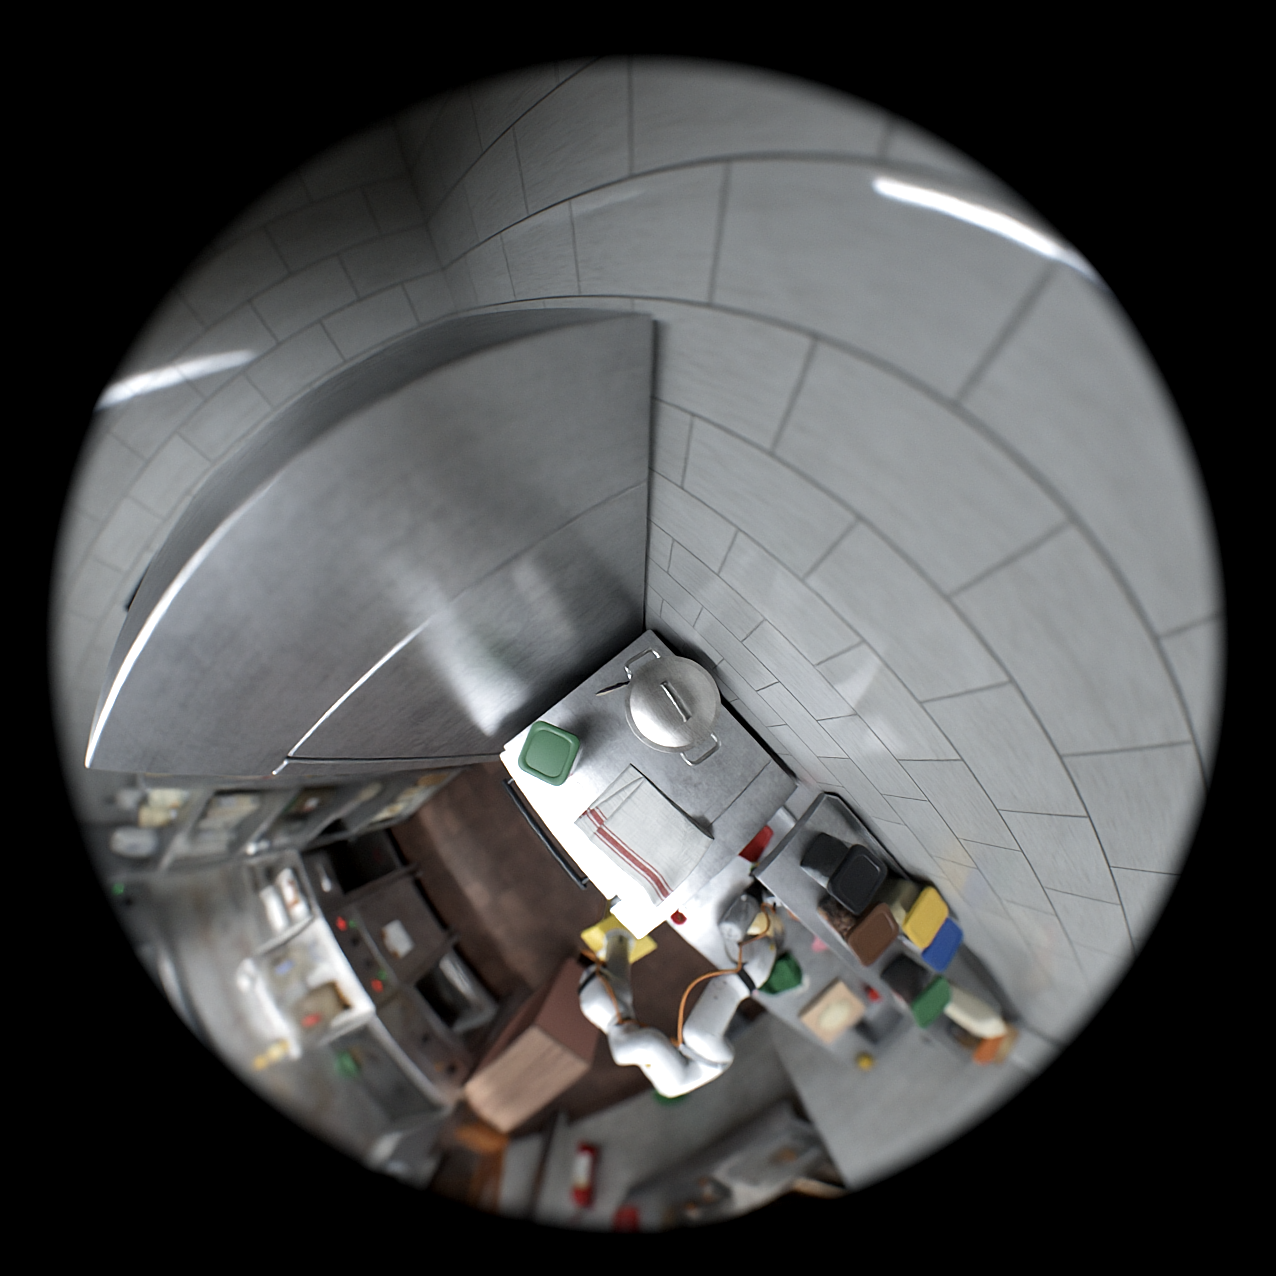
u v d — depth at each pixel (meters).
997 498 0.082
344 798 0.846
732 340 0.142
